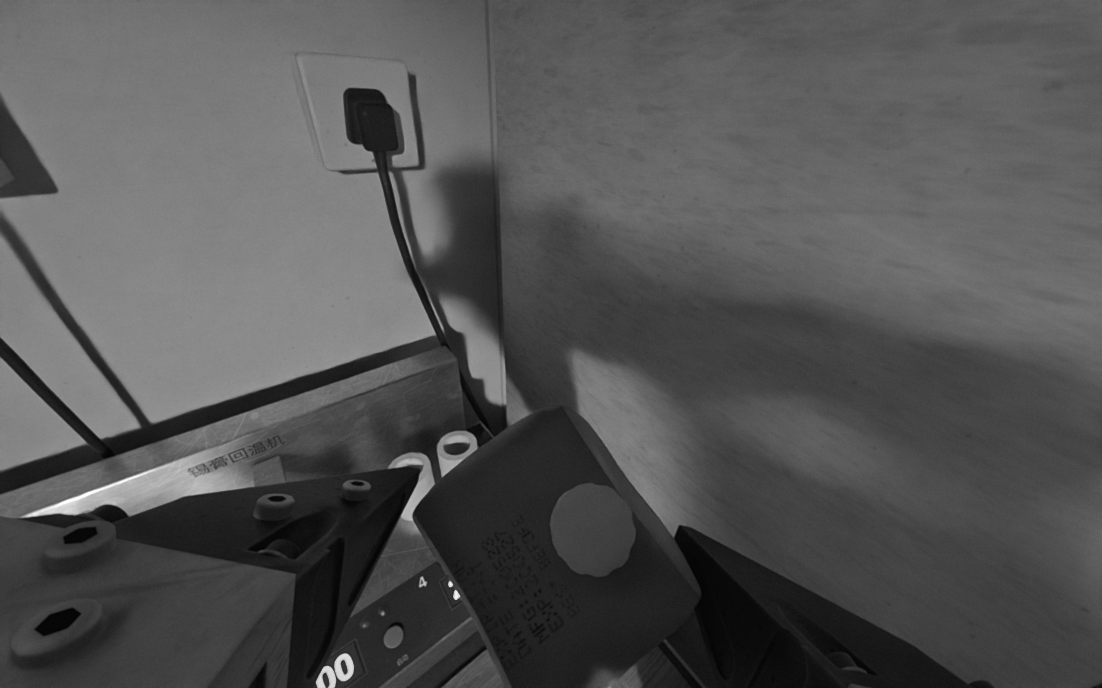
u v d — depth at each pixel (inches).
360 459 16.26
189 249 13.16
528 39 12.54
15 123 9.96
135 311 13.01
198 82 11.59
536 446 4.33
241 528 2.56
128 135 11.21
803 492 9.83
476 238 19.87
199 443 12.54
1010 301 6.05
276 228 14.41
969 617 7.80
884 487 8.30
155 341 13.70
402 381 15.81
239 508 2.80
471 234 19.58
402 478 4.22
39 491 10.87
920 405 7.36
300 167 14.04
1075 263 5.45
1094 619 6.40
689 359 11.39
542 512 4.12
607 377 14.77
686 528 4.79
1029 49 5.21
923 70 6.02
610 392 14.91
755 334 9.53
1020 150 5.53
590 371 15.53
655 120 9.88
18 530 2.01
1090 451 5.88
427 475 14.74
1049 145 5.32
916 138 6.31
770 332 9.22
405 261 15.82
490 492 4.18
